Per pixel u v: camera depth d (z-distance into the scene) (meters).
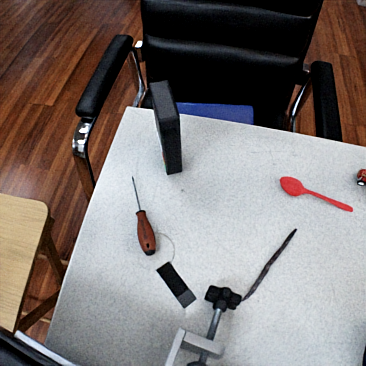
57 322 0.393
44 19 2.049
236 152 0.528
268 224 0.461
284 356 0.363
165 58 0.816
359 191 0.483
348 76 1.641
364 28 1.909
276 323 0.387
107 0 2.127
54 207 1.273
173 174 0.510
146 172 0.513
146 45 0.803
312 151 0.526
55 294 0.740
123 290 0.417
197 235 0.456
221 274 0.426
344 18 1.968
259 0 0.632
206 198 0.487
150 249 0.425
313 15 0.684
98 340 0.381
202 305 0.405
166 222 0.468
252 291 0.405
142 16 0.745
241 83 0.831
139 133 0.555
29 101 1.603
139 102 1.064
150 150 0.535
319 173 0.503
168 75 0.866
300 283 0.413
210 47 0.775
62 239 1.199
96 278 0.426
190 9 0.696
